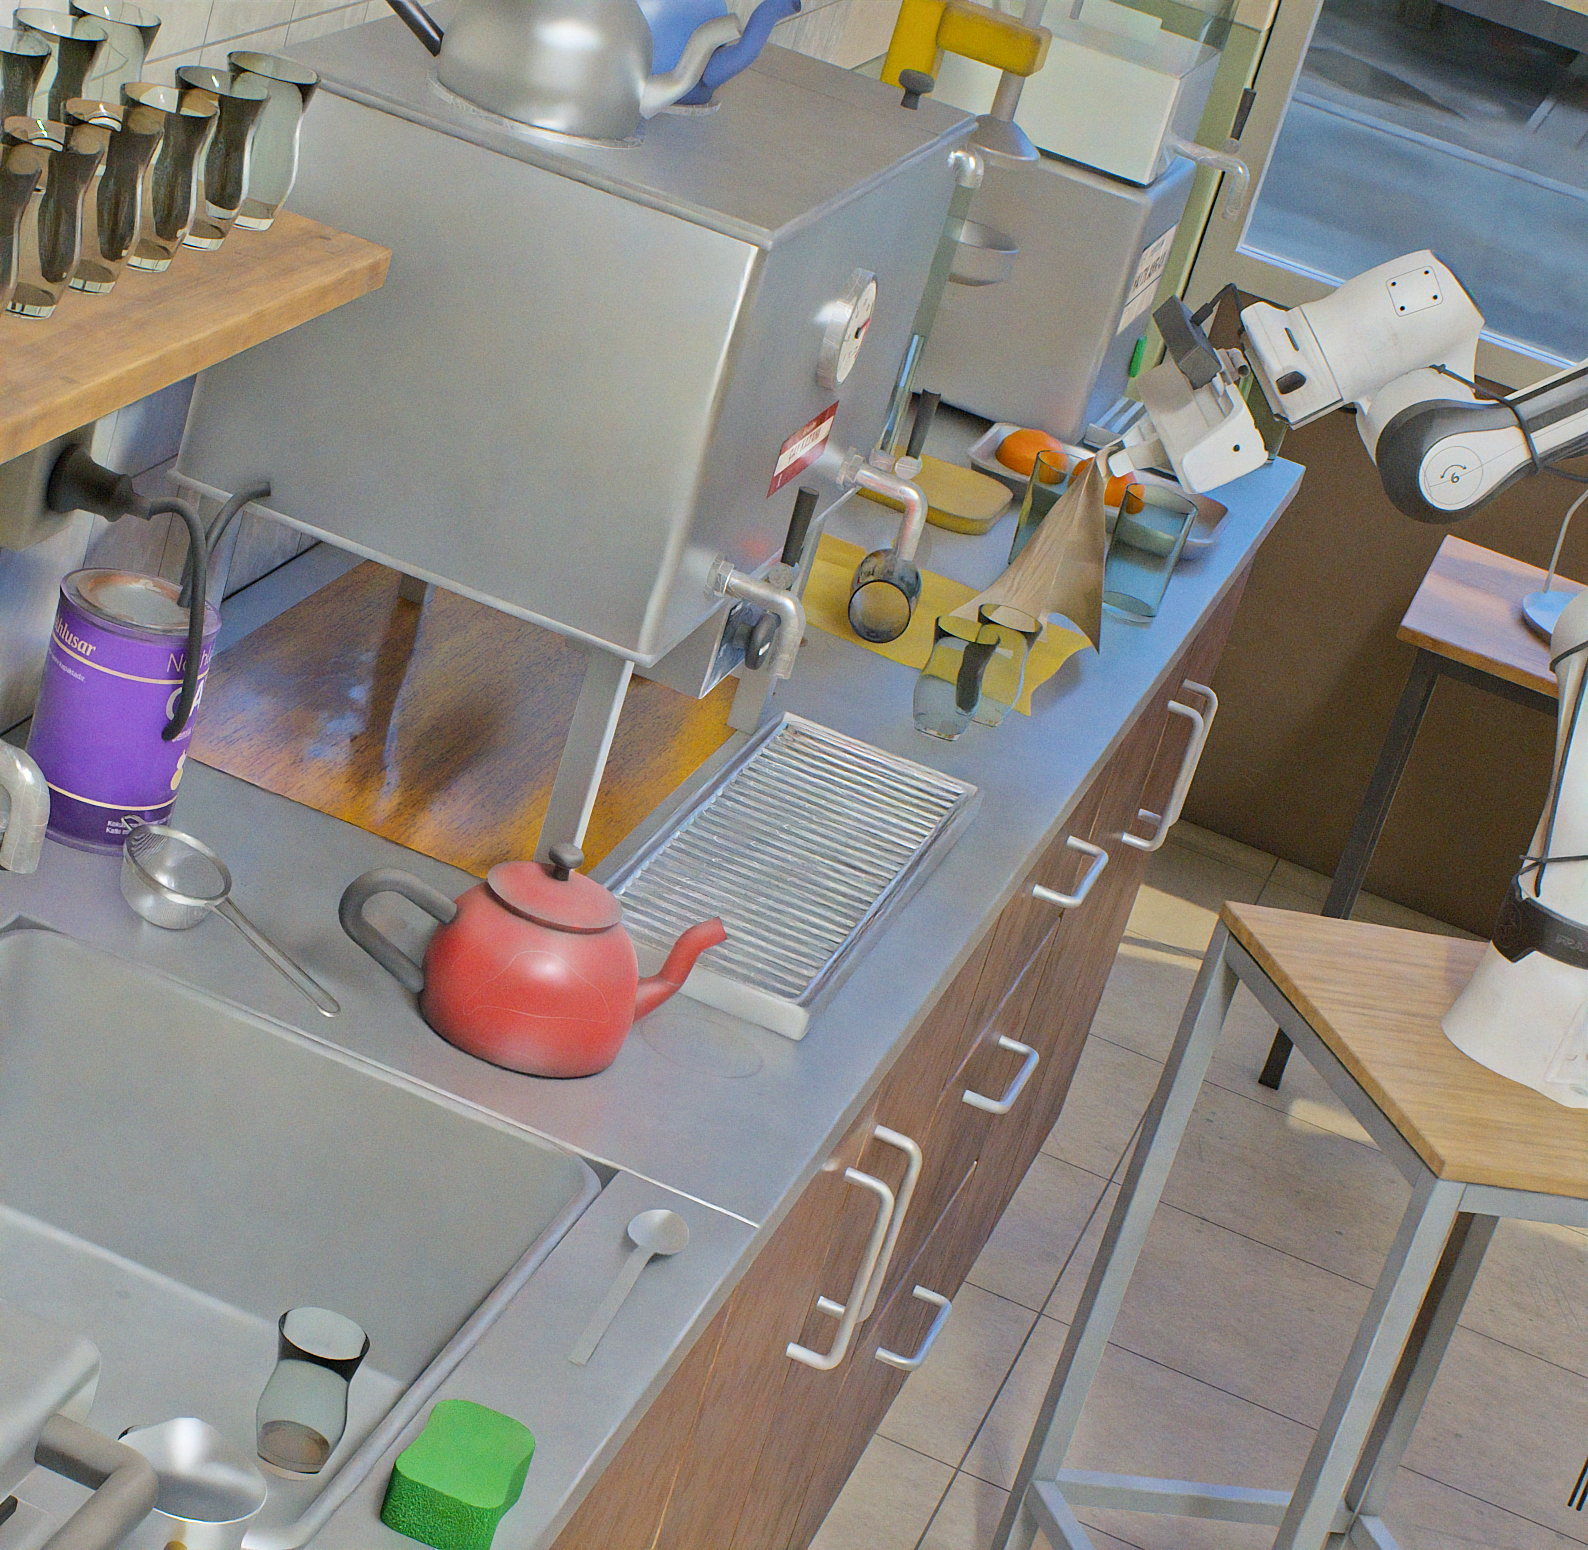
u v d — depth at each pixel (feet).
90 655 8.155
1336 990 11.203
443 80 8.140
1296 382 10.629
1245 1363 14.377
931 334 13.070
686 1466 8.348
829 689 10.430
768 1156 7.857
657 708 9.952
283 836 8.642
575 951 7.854
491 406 8.135
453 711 9.566
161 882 8.265
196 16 8.284
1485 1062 10.976
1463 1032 11.046
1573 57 47.102
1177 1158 15.822
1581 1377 14.996
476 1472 6.330
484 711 9.620
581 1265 7.254
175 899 7.981
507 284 8.046
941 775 9.865
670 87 8.102
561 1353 6.948
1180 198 13.285
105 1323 7.854
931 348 13.083
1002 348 12.998
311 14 8.925
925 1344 11.513
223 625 9.692
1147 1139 11.865
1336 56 42.241
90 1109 7.997
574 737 8.347
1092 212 12.762
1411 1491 13.830
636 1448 7.556
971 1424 13.446
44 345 6.367
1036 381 12.989
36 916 7.967
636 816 9.269
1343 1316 14.933
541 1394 6.804
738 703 9.947
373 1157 7.794
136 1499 5.307
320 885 8.462
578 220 7.953
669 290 7.927
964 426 13.118
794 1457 10.337
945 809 9.818
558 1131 7.715
